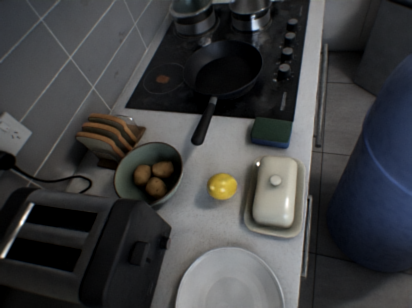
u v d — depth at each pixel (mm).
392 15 1373
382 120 682
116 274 398
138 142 762
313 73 783
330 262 1291
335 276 1256
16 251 458
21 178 599
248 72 822
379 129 699
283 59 826
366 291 1202
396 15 1357
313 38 867
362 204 914
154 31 1040
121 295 414
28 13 571
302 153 647
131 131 779
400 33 1392
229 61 867
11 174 577
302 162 618
